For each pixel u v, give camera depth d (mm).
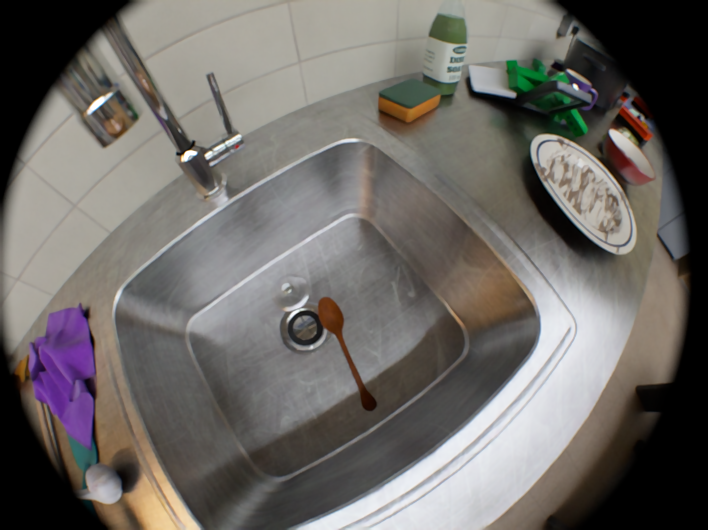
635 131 363
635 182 257
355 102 384
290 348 396
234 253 384
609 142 274
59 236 239
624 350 902
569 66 410
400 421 308
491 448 177
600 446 715
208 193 304
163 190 338
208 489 209
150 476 171
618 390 818
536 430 176
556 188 268
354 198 450
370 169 378
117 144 231
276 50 271
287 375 381
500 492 155
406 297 418
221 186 310
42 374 184
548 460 159
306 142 340
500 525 663
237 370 387
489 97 394
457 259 322
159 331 346
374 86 409
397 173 330
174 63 202
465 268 316
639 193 286
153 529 143
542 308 223
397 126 348
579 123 314
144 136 255
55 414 191
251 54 256
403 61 400
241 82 288
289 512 193
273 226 395
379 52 358
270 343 403
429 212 321
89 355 232
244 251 396
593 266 237
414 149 324
